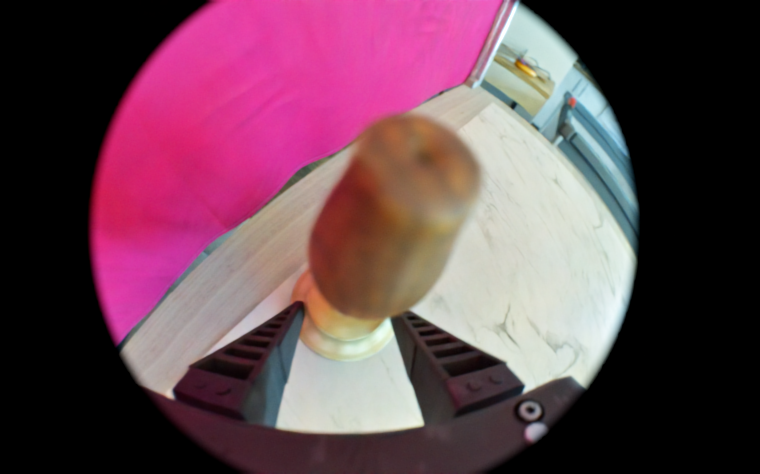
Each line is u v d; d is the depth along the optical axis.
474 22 0.199
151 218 0.100
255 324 0.148
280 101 0.132
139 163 0.074
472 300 0.174
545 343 0.160
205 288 0.153
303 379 0.136
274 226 0.184
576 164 0.515
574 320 0.172
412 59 0.187
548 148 0.300
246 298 0.156
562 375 0.143
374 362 0.147
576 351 0.155
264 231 0.181
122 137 0.057
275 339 0.078
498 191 0.229
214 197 0.136
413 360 0.081
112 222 0.072
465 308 0.171
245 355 0.067
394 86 0.211
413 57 0.185
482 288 0.180
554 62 0.614
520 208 0.224
